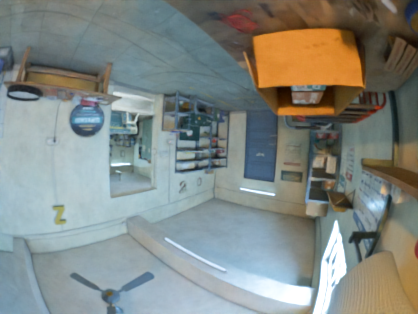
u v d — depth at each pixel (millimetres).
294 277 1650
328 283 960
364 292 86
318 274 1297
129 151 8635
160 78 2548
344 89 372
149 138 6997
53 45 1085
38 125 1543
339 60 239
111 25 1092
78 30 1018
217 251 2510
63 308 533
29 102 1366
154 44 1519
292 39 282
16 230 981
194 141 4479
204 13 272
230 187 5092
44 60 1305
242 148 4863
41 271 916
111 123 5572
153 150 3468
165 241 2246
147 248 2392
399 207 254
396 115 332
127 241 2536
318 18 214
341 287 198
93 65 1843
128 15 1004
